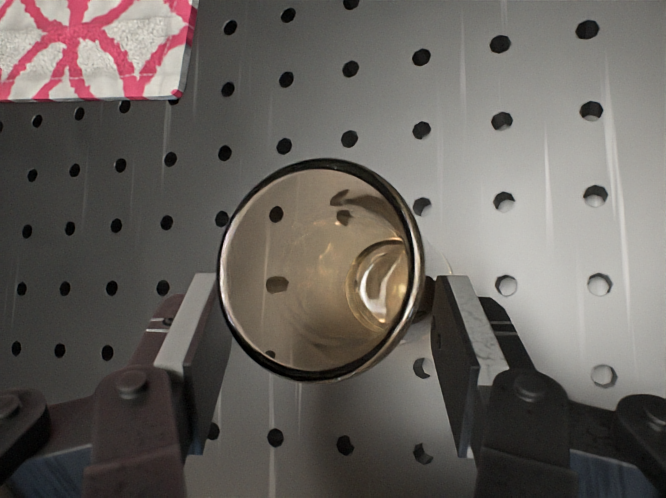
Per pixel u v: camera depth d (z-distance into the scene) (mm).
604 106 162
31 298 238
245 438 191
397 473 170
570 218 161
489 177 171
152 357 108
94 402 89
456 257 172
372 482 172
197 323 111
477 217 171
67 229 238
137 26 230
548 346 159
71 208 236
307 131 198
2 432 83
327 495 177
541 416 87
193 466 197
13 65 256
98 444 81
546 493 68
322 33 201
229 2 219
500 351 103
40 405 88
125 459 73
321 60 200
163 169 220
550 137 166
